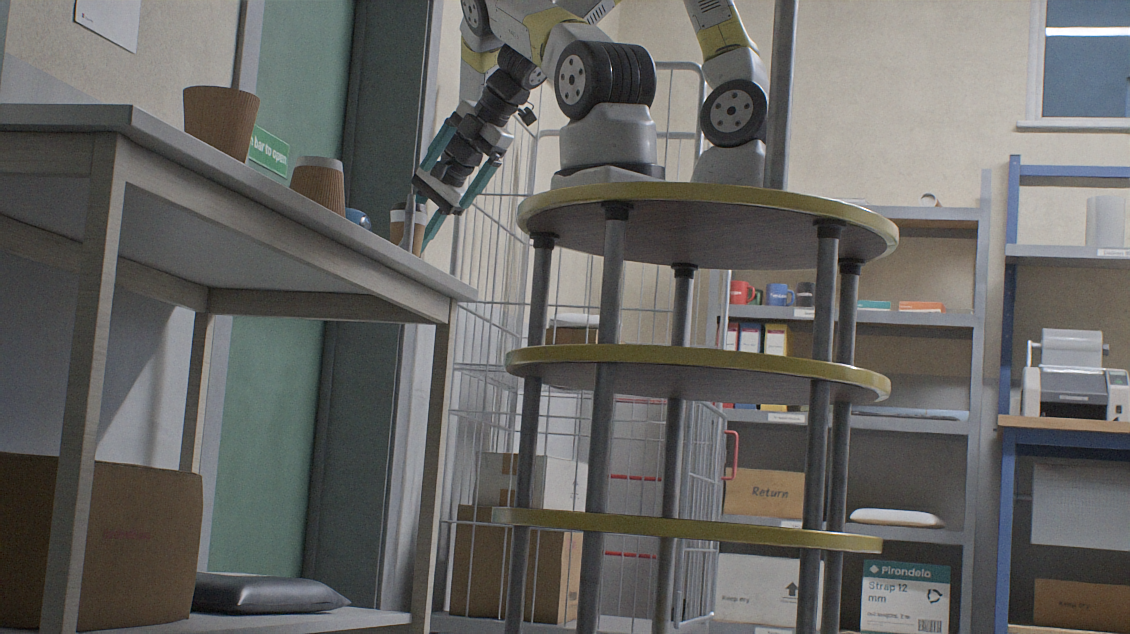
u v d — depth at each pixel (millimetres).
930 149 6301
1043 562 5992
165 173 1991
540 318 2563
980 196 5842
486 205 5090
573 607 4654
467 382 4985
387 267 2724
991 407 6113
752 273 6412
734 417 5962
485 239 5095
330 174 2567
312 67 4279
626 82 2461
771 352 5991
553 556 4424
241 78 3396
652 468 6409
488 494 4560
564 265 6027
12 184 2255
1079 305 6082
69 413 1838
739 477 5974
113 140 1871
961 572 6061
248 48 3421
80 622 2002
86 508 1841
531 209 2408
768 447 6304
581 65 2456
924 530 5737
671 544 2707
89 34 2860
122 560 2104
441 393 3019
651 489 6398
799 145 6433
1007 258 6004
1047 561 5989
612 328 2278
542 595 4413
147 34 3051
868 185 6343
